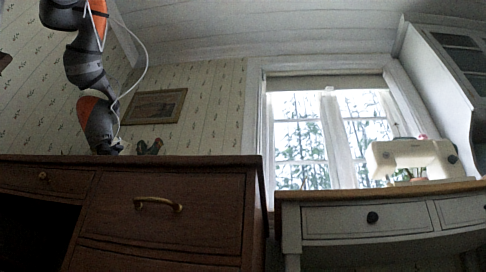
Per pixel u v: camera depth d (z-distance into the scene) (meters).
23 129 0.963
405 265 0.800
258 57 1.776
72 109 1.299
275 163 1.360
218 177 0.504
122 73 1.813
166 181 0.513
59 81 1.192
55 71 1.159
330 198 0.588
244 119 1.380
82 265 0.412
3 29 0.807
